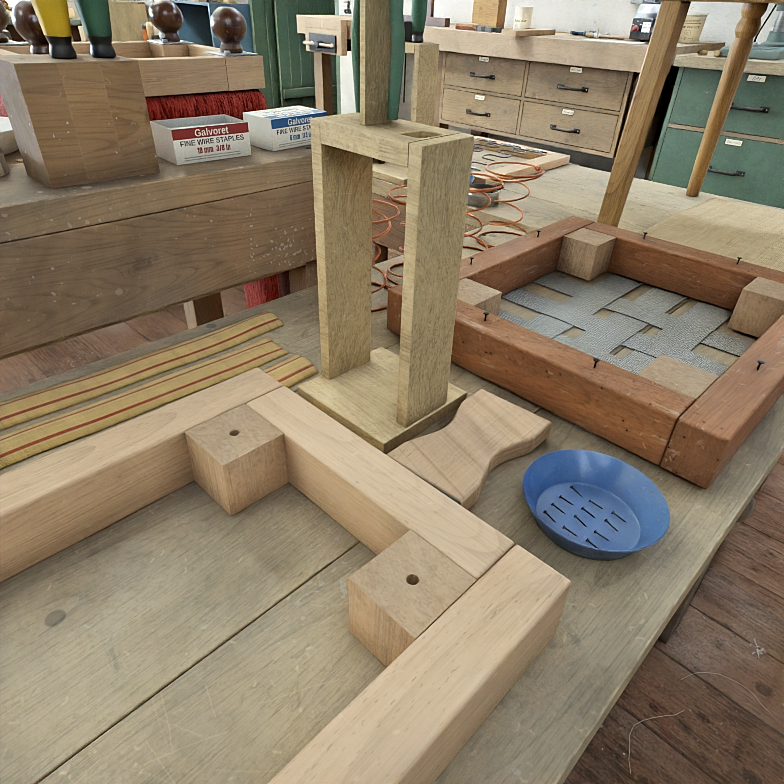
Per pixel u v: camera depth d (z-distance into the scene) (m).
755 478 0.563
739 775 0.960
